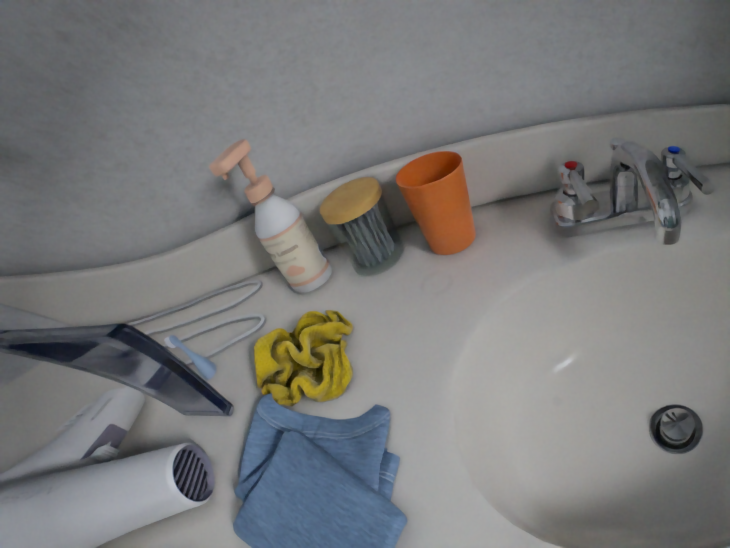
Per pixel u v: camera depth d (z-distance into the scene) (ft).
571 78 1.411
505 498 1.207
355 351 1.298
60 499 0.792
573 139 1.552
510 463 1.421
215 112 1.101
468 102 1.403
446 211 1.370
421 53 1.201
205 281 1.551
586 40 1.295
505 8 1.141
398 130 1.416
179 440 1.125
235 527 0.868
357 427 1.106
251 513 0.880
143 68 0.989
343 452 1.046
